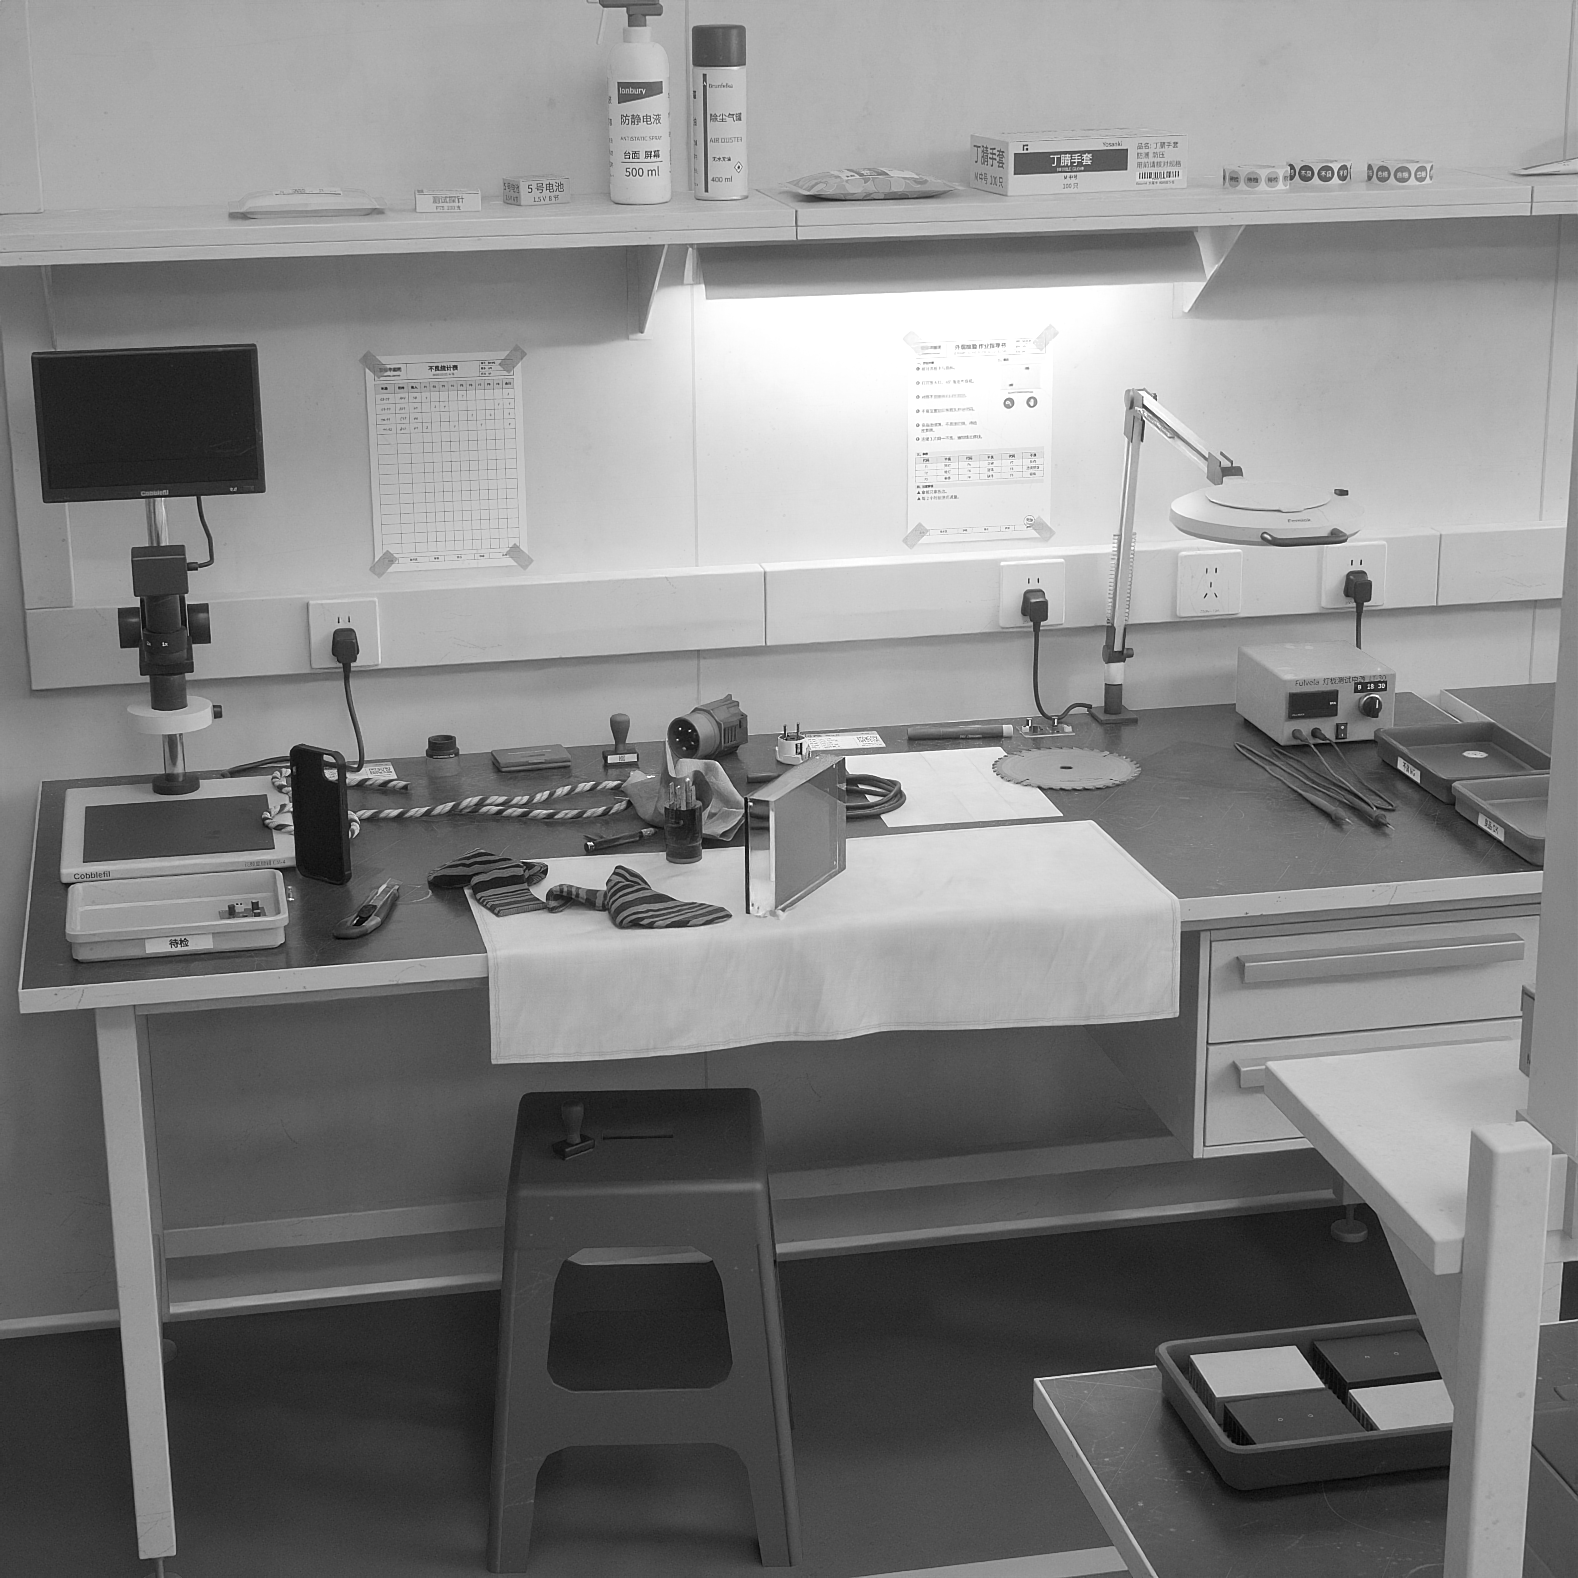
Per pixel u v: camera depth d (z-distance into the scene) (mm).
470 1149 3981
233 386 3407
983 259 3586
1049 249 3607
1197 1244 4139
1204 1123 3406
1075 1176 4176
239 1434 3658
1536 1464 1804
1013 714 3962
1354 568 3949
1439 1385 2127
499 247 3405
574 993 3114
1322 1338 2201
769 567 3806
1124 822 3498
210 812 3487
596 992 3118
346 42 3549
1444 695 4041
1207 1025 3373
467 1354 3850
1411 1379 2145
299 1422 3685
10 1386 3780
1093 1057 4129
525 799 3573
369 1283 4006
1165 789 3623
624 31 3487
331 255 3370
